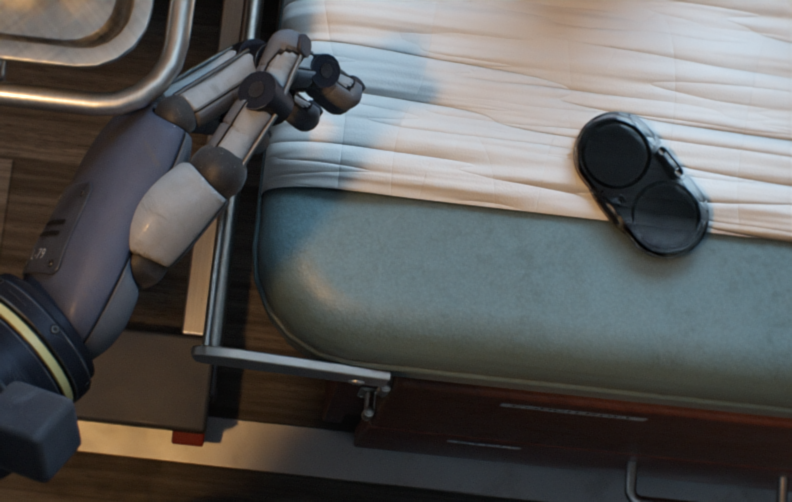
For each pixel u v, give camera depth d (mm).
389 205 831
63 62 678
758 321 834
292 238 828
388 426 1362
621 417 1141
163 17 1669
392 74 839
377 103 835
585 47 849
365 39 840
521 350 829
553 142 839
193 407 1482
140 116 696
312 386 1615
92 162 701
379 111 834
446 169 833
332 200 830
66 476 1583
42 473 577
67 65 679
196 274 1503
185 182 682
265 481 1595
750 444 1232
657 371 834
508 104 841
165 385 1484
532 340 827
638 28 853
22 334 662
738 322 833
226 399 1607
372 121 833
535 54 847
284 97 695
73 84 1651
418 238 829
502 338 827
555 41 849
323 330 828
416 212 831
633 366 833
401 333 825
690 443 1265
